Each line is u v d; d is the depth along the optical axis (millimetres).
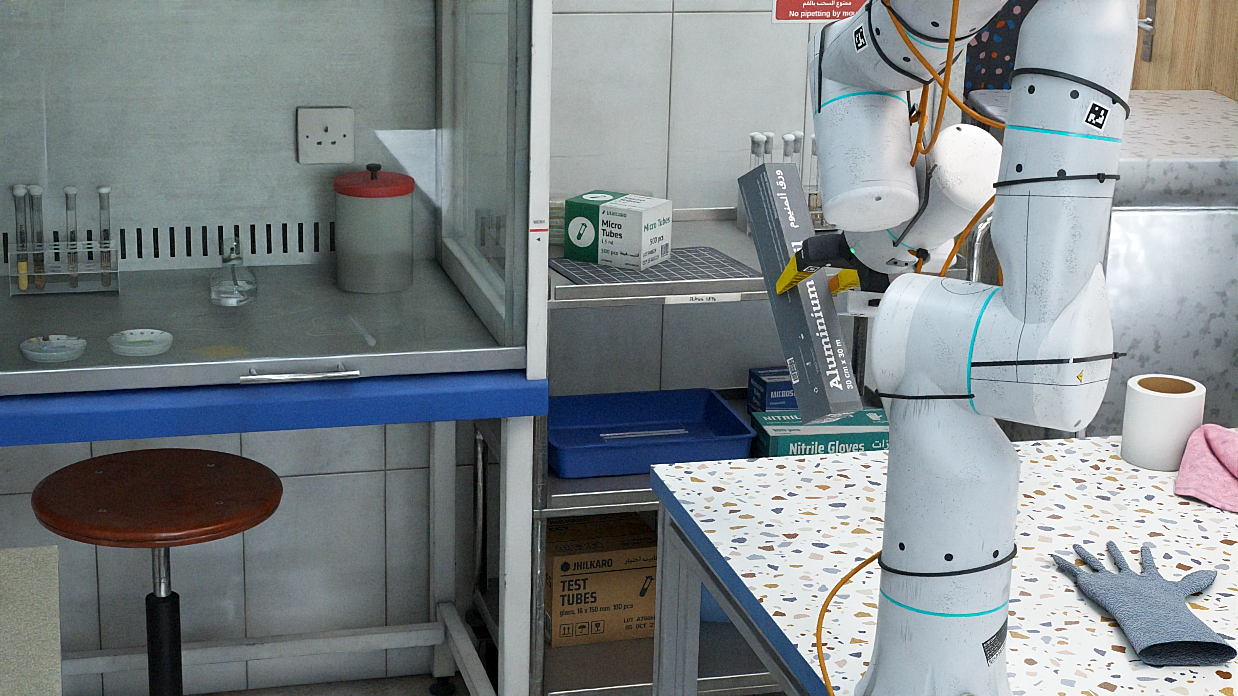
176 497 3118
